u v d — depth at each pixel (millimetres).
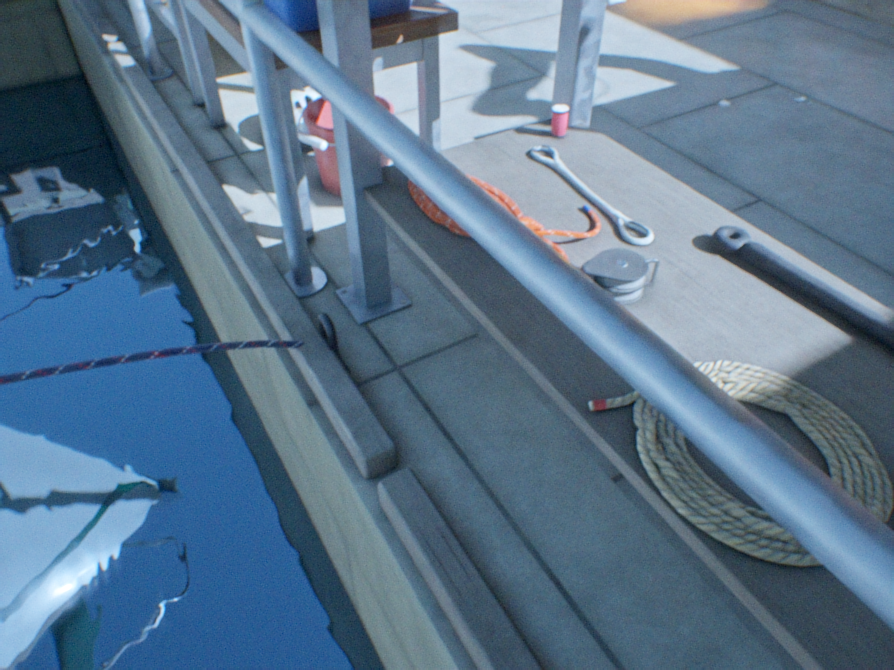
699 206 1176
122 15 2711
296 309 1319
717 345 924
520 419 1194
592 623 932
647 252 1079
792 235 1602
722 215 1156
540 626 929
